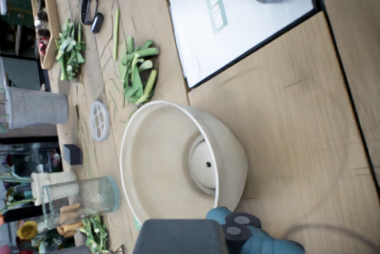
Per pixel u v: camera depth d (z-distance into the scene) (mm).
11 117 733
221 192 185
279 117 234
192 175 339
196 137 321
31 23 3867
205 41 301
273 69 234
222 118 291
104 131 595
